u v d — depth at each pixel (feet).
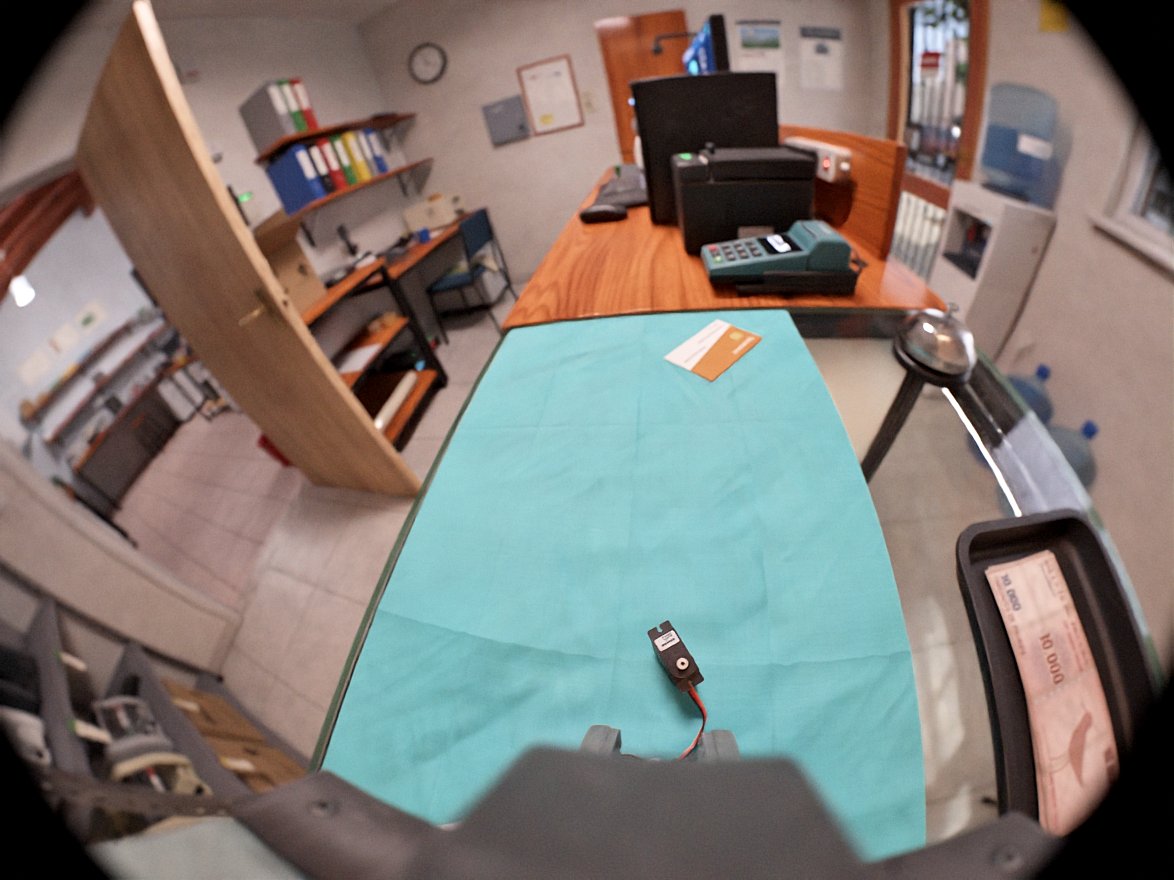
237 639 3.702
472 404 1.095
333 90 5.012
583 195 8.027
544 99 6.338
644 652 0.520
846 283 1.066
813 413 0.777
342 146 4.844
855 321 1.034
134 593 2.427
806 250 1.078
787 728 0.377
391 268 5.862
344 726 0.483
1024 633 0.289
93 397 7.440
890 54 3.374
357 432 4.090
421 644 0.596
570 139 7.022
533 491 0.808
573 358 1.146
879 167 1.059
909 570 2.748
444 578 0.694
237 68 2.927
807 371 0.881
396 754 0.445
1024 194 1.942
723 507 0.675
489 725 0.474
